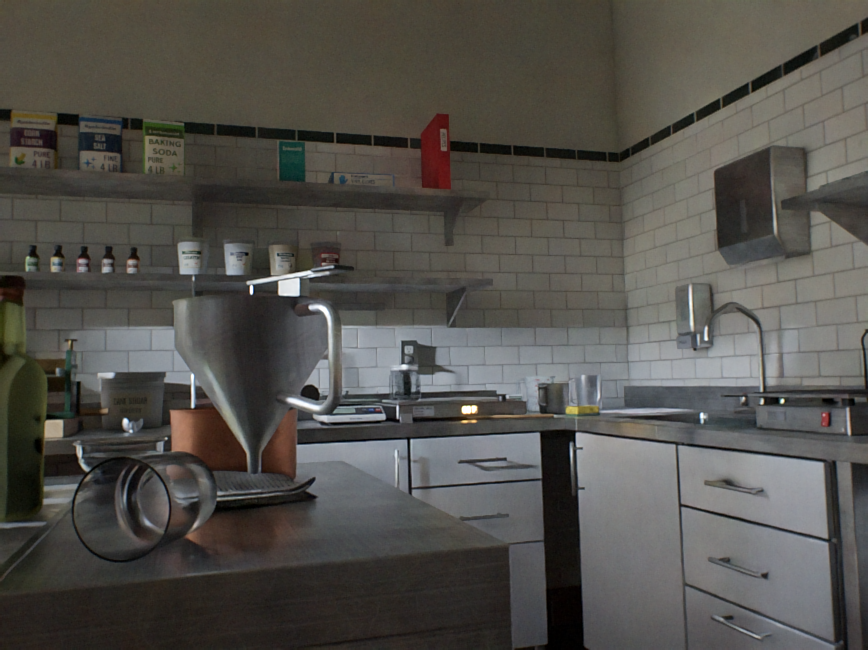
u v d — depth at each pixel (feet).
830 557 5.041
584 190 11.251
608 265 11.270
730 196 8.453
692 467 6.411
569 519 10.767
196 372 2.394
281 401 2.381
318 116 10.152
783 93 8.286
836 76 7.600
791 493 5.351
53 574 1.899
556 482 10.753
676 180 10.116
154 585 1.833
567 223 11.124
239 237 9.722
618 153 11.470
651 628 6.991
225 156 9.749
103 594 1.799
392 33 10.554
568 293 11.039
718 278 9.312
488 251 10.721
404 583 2.012
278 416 2.463
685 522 6.504
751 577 5.736
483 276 10.670
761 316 8.612
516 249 10.851
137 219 9.375
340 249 9.659
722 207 8.581
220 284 8.935
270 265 9.380
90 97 9.326
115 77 9.431
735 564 5.905
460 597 2.054
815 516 5.145
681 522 6.599
